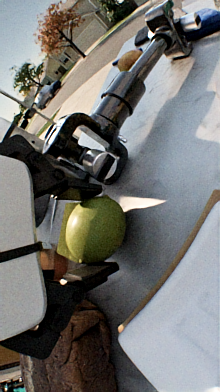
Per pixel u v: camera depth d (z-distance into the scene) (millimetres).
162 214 124
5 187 59
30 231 63
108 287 135
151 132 165
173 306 62
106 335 100
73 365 61
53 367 61
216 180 99
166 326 68
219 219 54
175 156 133
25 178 70
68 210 194
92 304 127
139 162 163
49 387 52
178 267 58
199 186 108
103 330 102
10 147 80
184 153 127
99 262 117
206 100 122
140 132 178
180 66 165
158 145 151
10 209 58
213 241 56
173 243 109
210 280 64
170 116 151
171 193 124
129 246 137
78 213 112
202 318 58
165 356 51
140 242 130
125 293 120
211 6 150
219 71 116
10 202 59
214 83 119
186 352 52
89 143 267
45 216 519
